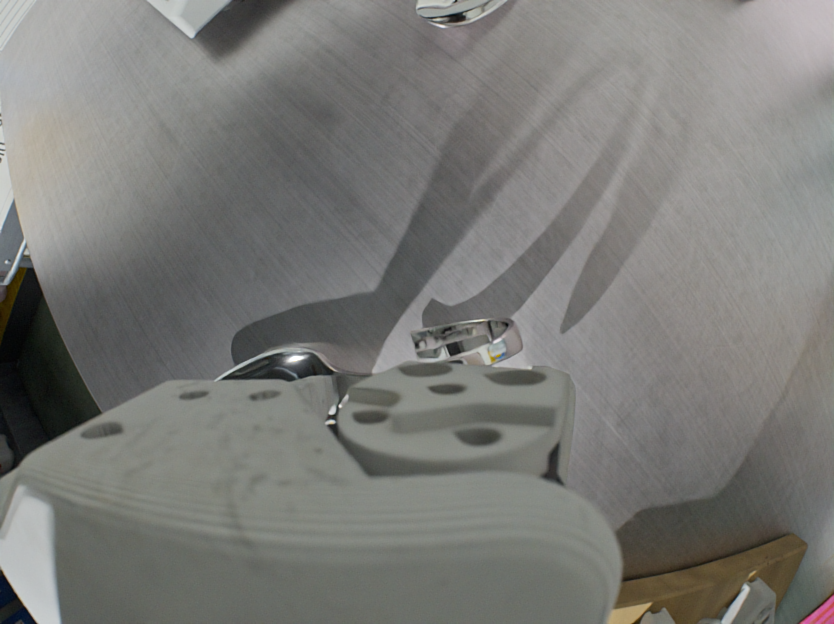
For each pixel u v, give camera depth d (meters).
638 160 0.112
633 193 0.112
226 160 0.123
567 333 0.116
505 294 0.117
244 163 0.123
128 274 0.129
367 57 0.118
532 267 0.116
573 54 0.112
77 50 0.131
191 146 0.125
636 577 0.116
